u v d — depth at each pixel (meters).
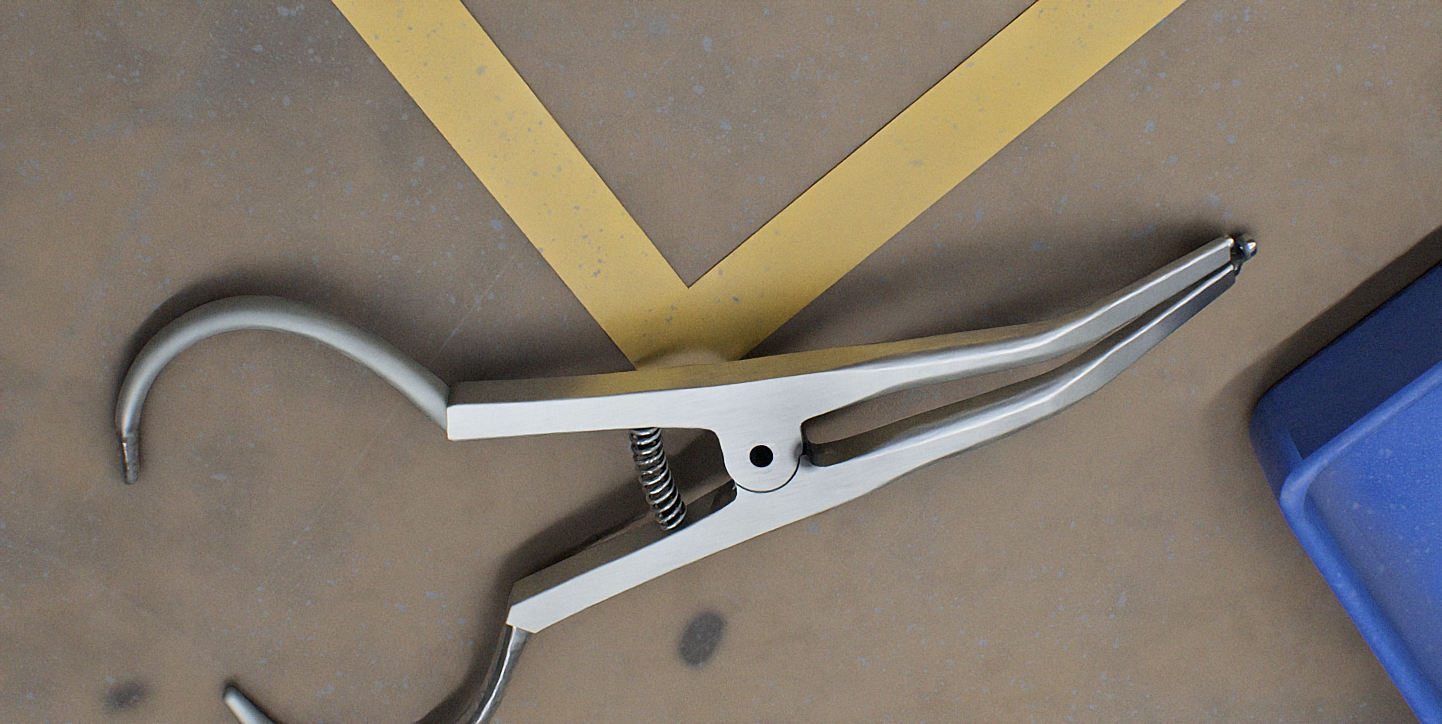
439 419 0.274
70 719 0.302
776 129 0.268
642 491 0.292
